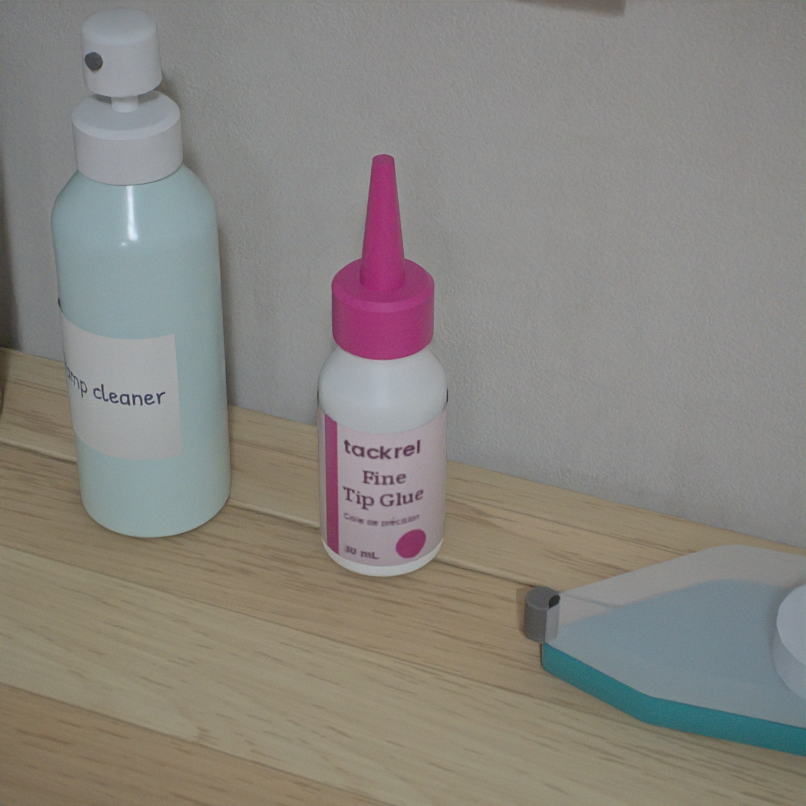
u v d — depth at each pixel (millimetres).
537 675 452
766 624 454
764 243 467
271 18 486
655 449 512
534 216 488
